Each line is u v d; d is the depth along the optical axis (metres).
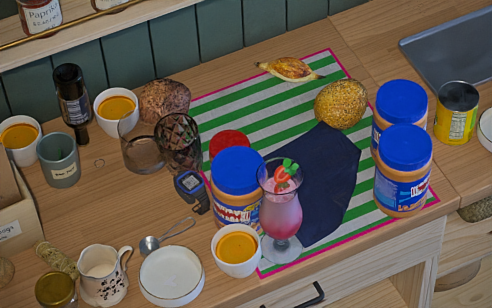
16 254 2.008
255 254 1.909
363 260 2.136
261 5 2.239
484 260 2.900
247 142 2.009
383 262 2.180
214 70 2.275
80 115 2.063
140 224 2.044
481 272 2.878
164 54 2.212
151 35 2.158
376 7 2.380
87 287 1.898
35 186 2.101
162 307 1.936
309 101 2.216
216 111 2.203
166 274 1.971
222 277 1.972
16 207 1.917
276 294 2.075
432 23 2.348
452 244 2.480
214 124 2.183
